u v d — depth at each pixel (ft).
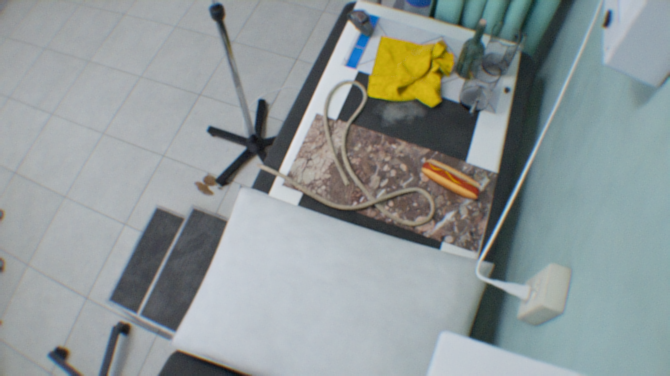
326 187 3.762
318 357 2.869
